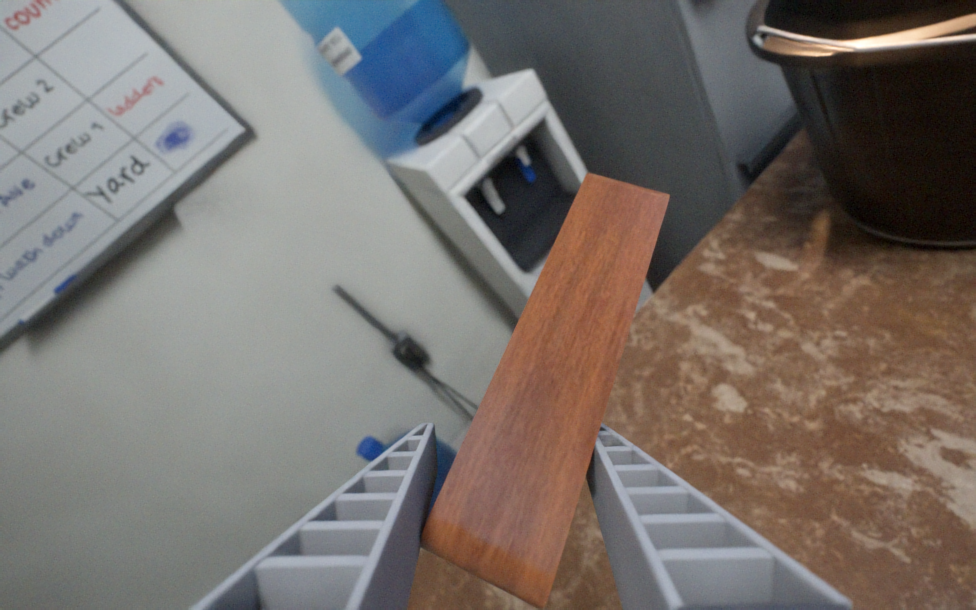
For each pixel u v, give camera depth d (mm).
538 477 114
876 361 421
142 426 1085
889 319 439
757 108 807
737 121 792
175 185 957
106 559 1141
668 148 909
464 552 107
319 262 1164
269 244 1093
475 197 1021
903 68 327
